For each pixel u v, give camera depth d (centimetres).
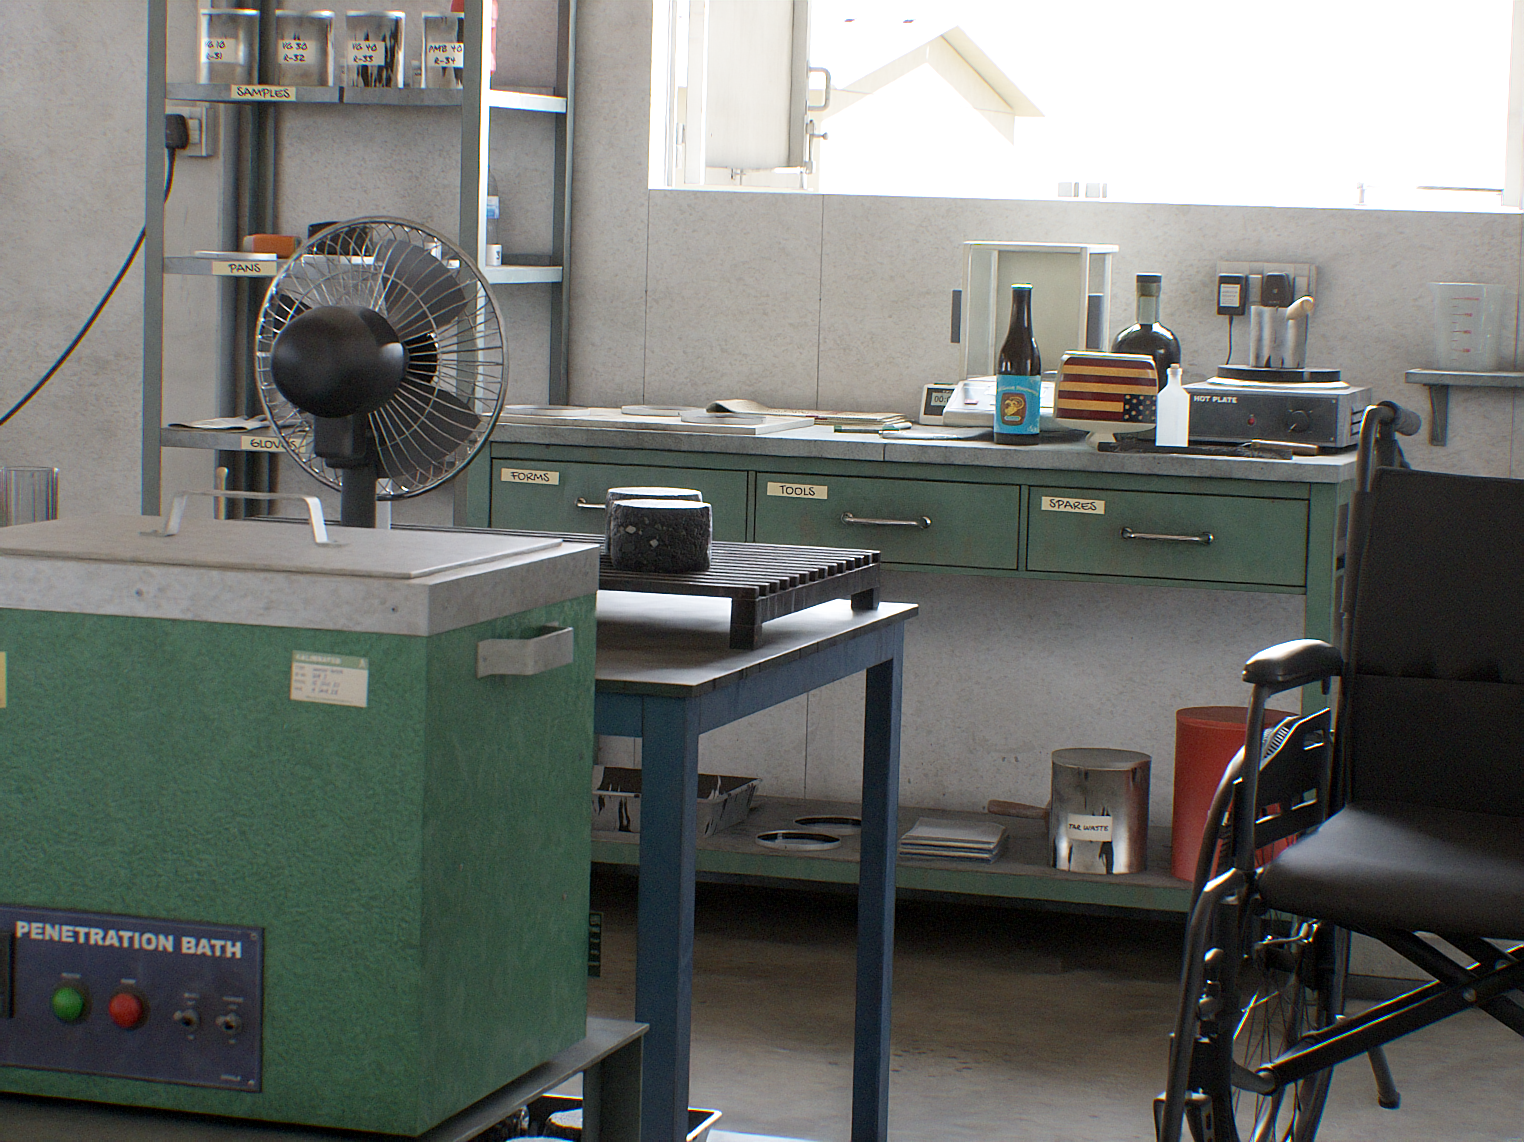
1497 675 455.3
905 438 605.8
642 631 368.0
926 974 601.4
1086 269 610.3
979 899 662.4
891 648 394.7
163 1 644.8
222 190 687.0
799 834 627.6
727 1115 504.4
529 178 676.8
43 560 280.4
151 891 280.0
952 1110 510.9
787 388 665.4
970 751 660.9
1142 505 588.0
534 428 615.1
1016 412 597.3
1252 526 583.1
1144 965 613.8
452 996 280.4
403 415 352.8
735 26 709.9
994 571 596.1
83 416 707.7
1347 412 601.7
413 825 273.1
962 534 597.2
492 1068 289.2
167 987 280.0
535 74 674.8
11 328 710.7
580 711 303.7
